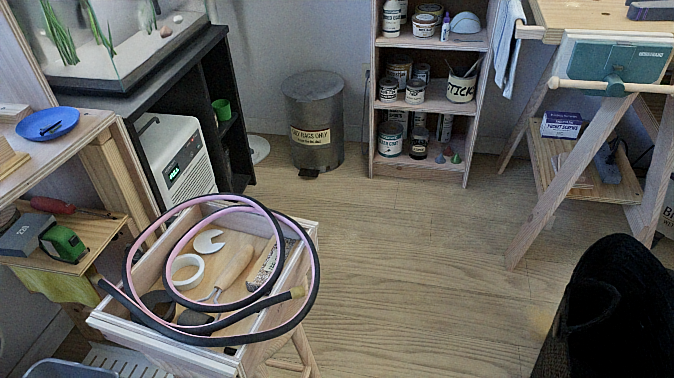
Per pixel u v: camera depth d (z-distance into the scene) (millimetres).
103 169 864
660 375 990
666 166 1164
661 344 1009
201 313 674
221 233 839
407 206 1816
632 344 1122
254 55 2014
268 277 730
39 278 999
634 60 915
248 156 1850
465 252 1616
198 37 1434
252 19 1905
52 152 714
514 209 1779
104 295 1275
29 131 752
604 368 1223
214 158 1610
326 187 1927
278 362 1109
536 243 1637
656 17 972
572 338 1267
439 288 1499
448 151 1896
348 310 1446
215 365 587
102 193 913
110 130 844
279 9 1851
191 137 1417
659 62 907
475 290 1487
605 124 1137
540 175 1467
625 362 1145
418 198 1850
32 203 931
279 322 701
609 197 1371
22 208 963
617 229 1675
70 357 1354
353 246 1659
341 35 1868
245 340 597
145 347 655
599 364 1238
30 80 763
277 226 765
